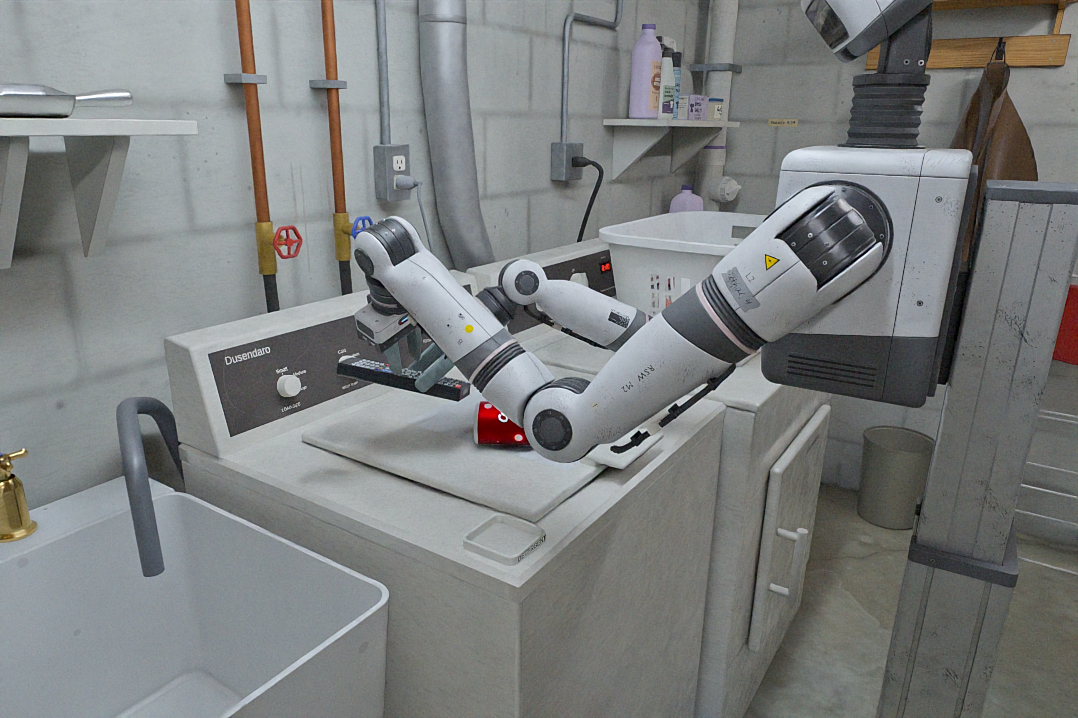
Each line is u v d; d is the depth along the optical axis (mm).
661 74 2339
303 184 1405
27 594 971
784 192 797
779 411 1525
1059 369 2511
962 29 2423
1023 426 810
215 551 1095
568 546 917
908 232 746
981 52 2395
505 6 1812
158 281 1200
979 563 860
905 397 792
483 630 879
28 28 985
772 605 1701
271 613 1045
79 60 1044
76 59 1041
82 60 1047
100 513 1060
